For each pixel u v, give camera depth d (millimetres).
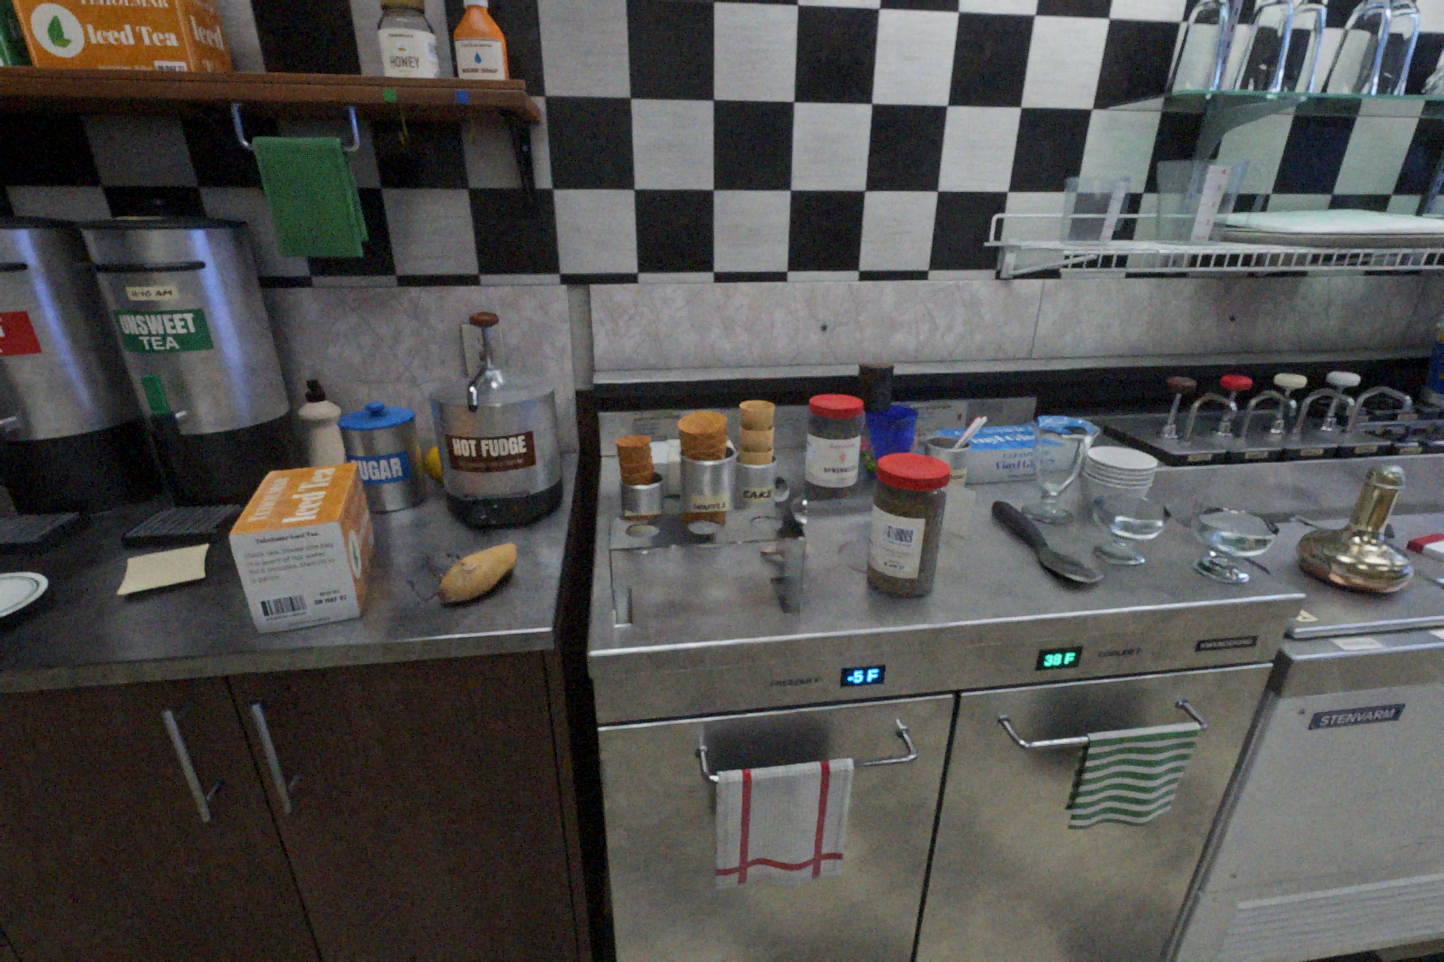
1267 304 1450
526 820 953
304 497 827
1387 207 1411
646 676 785
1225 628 883
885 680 837
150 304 961
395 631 789
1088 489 1092
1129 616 841
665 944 962
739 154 1200
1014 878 1015
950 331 1374
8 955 916
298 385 1241
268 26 1040
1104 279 1378
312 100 910
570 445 1355
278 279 1174
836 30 1148
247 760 852
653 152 1180
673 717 821
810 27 1141
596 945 1175
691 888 926
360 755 873
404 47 953
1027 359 1417
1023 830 976
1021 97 1229
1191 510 1257
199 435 1040
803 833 832
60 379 1004
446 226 1179
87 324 1024
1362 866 1124
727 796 799
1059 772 940
